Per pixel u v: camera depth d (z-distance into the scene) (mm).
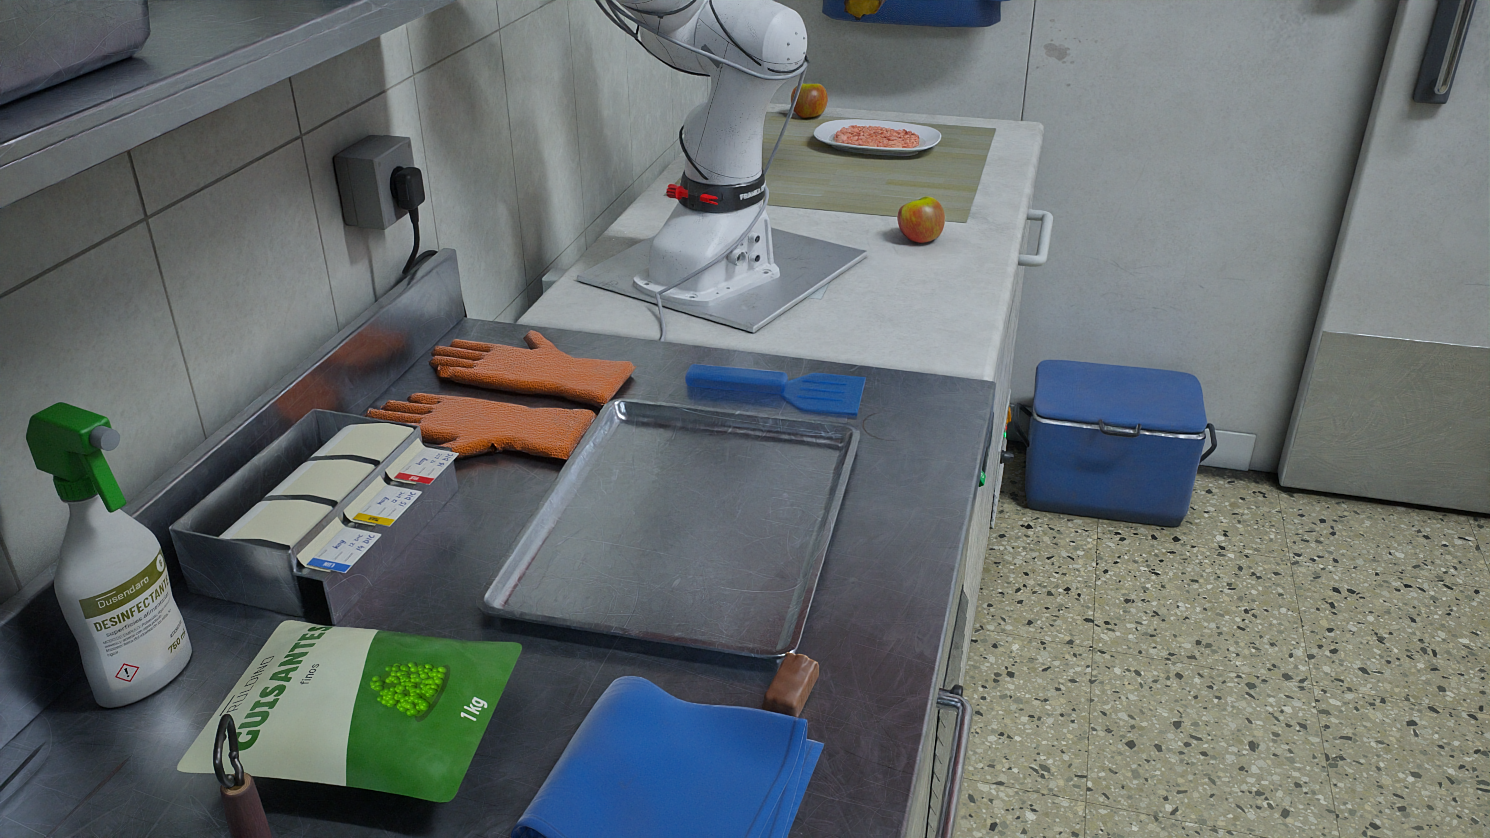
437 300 1582
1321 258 2629
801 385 1481
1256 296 2708
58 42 665
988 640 2405
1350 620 2447
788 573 1170
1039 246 1940
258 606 1132
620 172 2274
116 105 663
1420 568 2589
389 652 990
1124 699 2261
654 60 2374
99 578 965
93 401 1079
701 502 1274
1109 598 2513
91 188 1045
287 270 1326
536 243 1950
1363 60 2417
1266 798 2056
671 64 1682
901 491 1290
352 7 864
